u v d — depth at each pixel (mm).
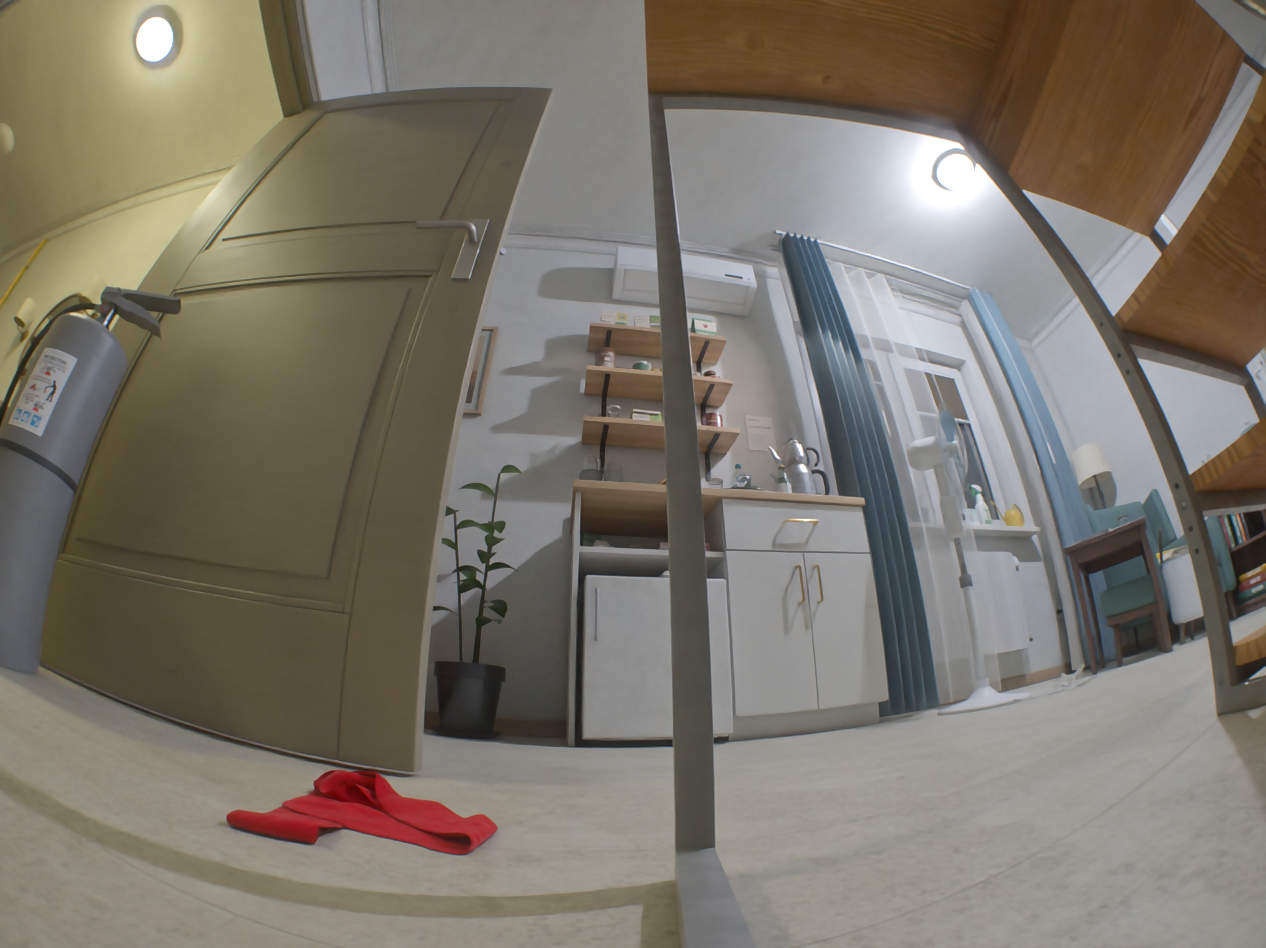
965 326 3273
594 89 1942
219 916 100
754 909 187
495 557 1980
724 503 1729
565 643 1881
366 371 796
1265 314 273
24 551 347
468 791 510
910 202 2440
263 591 613
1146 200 475
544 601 1938
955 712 1309
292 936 110
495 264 967
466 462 2135
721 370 2593
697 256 2940
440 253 944
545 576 1982
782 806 431
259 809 258
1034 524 2565
